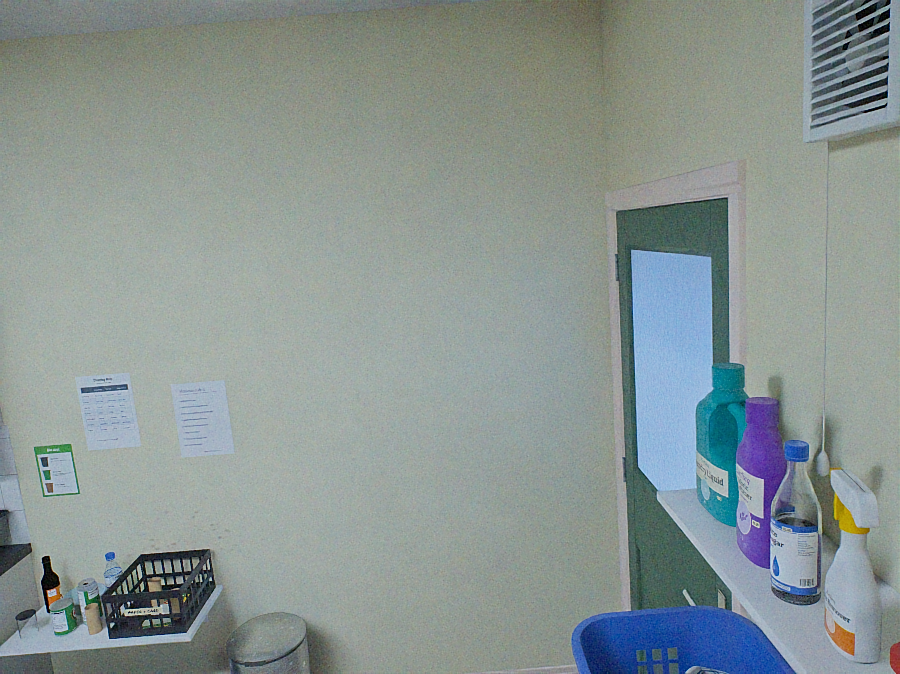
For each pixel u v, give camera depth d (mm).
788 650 832
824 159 1031
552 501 2565
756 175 1256
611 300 2382
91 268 2390
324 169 2343
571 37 2281
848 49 890
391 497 2553
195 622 2350
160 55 2272
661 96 1740
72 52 2266
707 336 1598
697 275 1630
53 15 2073
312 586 2610
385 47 2278
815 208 1067
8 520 2539
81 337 2431
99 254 2382
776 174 1181
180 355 2448
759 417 1009
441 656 2670
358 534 2576
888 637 841
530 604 2637
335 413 2493
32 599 2561
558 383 2486
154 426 2492
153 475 2523
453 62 2289
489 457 2531
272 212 2366
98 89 2287
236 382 2468
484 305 2433
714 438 1188
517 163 2349
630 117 2028
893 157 875
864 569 792
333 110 2310
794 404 1183
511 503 2564
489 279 2417
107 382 2460
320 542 2580
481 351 2461
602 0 2238
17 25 2134
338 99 2304
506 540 2589
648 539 2214
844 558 805
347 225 2377
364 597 2621
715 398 1183
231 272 2399
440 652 2667
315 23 2261
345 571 2602
